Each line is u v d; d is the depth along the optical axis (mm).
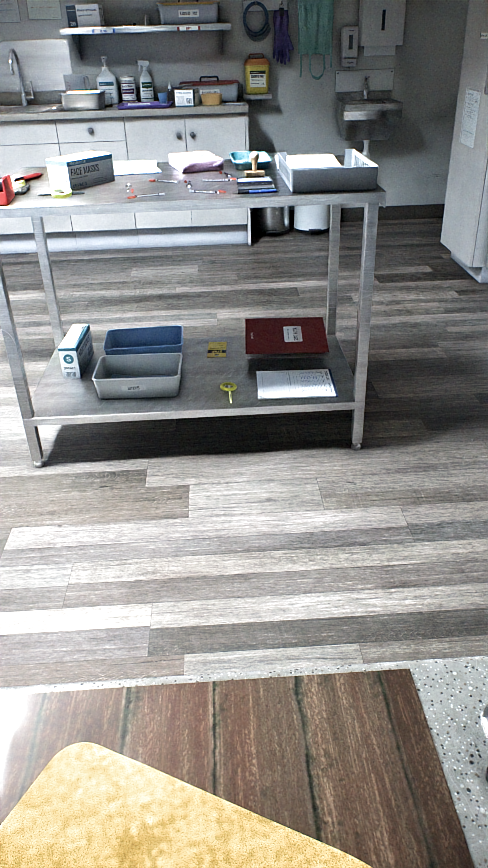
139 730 434
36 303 3859
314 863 359
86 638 1686
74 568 1911
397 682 460
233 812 384
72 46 4607
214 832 375
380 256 4466
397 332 3335
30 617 1753
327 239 4871
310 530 2027
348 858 361
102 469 2347
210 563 1913
